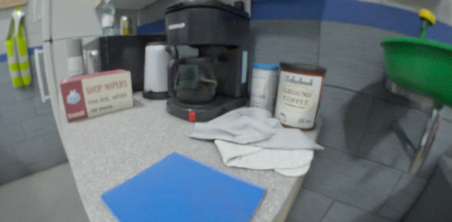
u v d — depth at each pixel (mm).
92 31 934
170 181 235
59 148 1482
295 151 296
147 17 1037
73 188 1224
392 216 287
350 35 353
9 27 796
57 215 909
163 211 184
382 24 268
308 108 372
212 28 388
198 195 211
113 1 809
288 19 478
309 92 359
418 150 140
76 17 827
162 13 918
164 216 176
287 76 386
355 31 338
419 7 150
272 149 311
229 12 427
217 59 550
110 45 631
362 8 298
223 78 553
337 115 440
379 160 345
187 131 409
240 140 330
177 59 436
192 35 391
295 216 612
